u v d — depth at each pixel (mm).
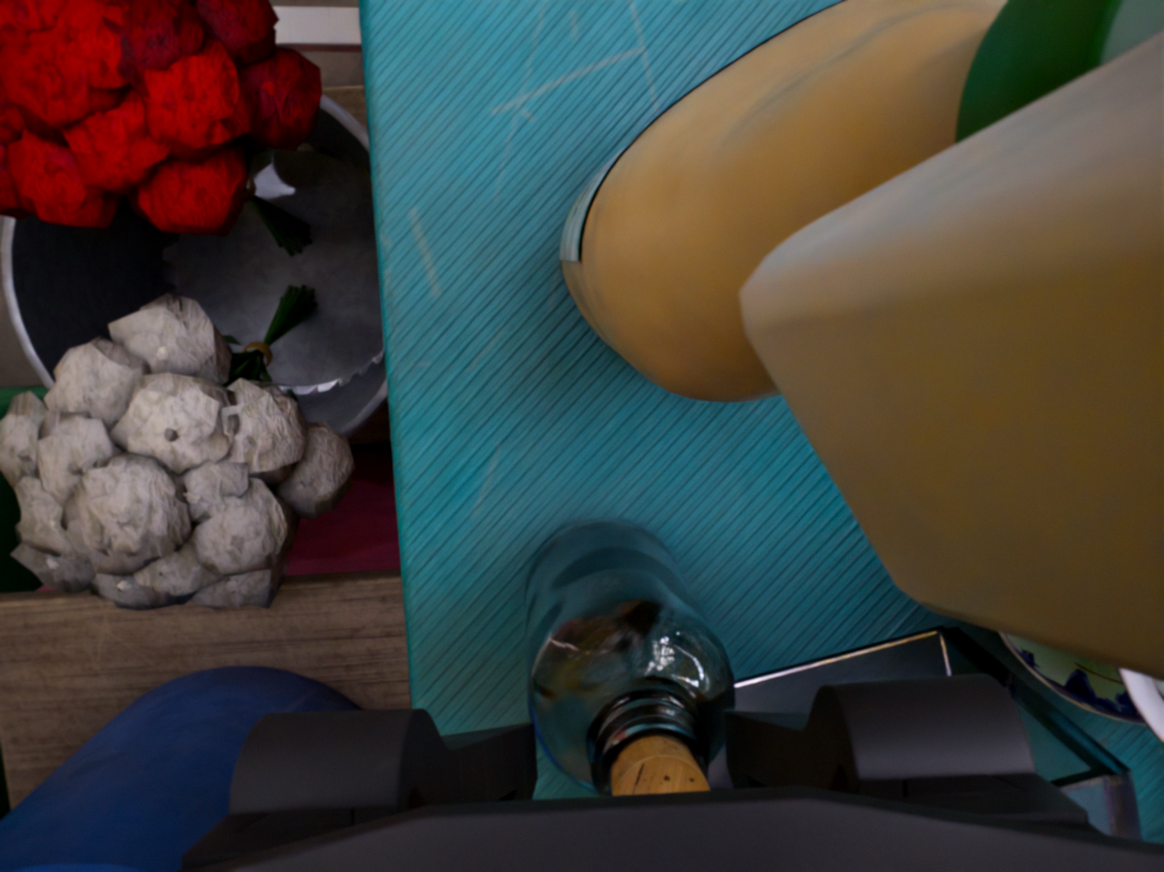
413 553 249
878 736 111
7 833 404
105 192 442
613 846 73
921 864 72
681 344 149
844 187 109
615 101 234
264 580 493
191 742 471
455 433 245
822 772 123
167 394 439
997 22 77
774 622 259
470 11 229
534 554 251
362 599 580
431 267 238
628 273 149
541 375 244
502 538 250
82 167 429
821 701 122
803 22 155
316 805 113
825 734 121
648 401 247
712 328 141
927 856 72
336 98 818
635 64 233
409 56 230
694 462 250
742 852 72
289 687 560
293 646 582
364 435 865
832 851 72
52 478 450
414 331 240
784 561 256
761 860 72
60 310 635
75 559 482
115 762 453
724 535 254
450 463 246
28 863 366
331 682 587
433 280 238
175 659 579
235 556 467
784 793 73
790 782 139
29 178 433
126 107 422
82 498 441
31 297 604
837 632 260
